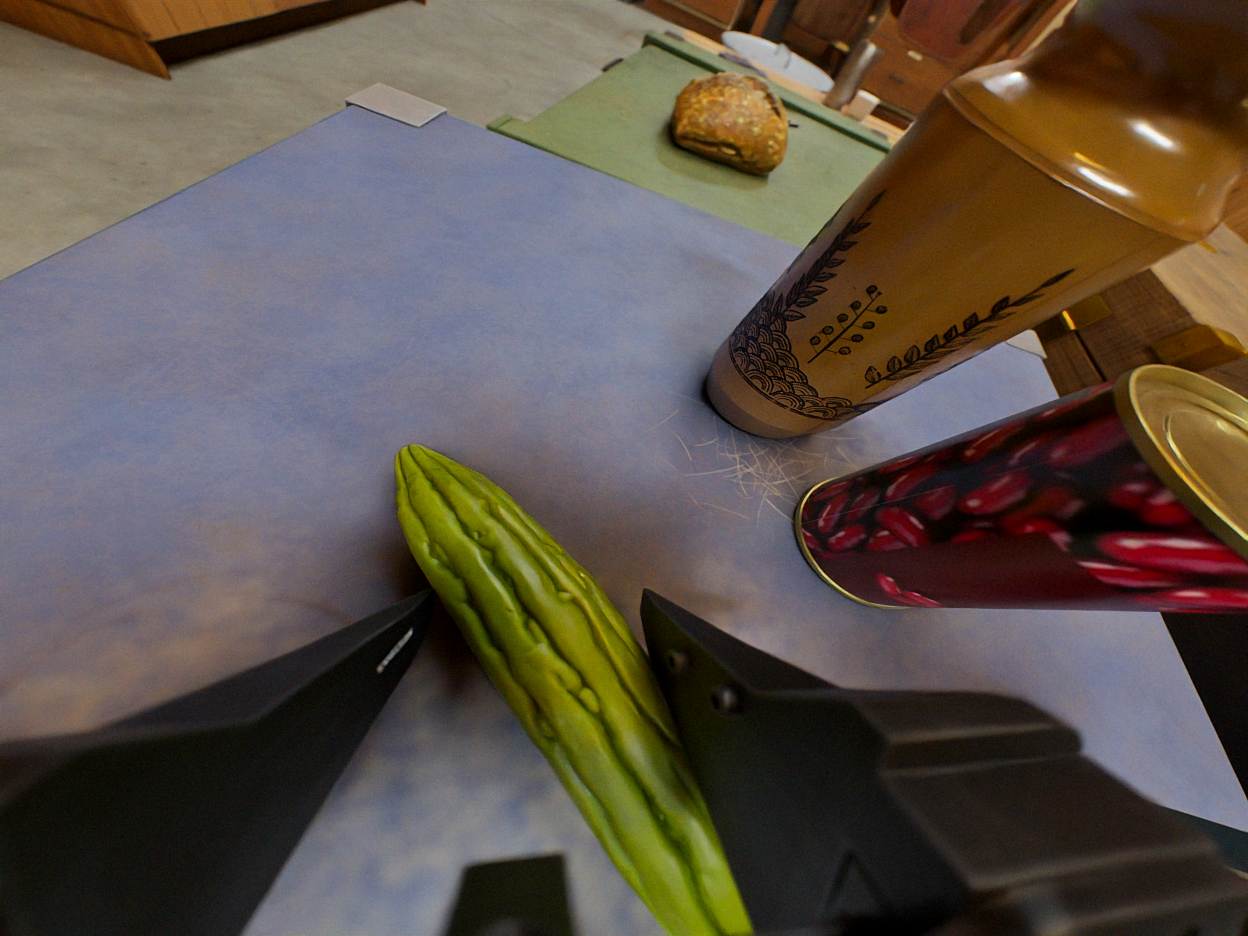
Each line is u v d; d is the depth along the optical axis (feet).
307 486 0.417
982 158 0.263
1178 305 1.462
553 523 0.472
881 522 0.434
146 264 0.487
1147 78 0.223
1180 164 0.239
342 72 4.246
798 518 0.561
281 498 0.405
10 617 0.313
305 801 0.211
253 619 0.353
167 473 0.388
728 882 0.269
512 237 0.703
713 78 1.655
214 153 3.193
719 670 0.245
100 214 2.655
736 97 1.637
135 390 0.416
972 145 0.264
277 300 0.513
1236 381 1.463
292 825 0.203
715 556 0.510
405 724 0.348
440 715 0.357
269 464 0.418
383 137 0.739
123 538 0.355
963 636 0.557
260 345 0.478
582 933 0.316
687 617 0.318
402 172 0.705
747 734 0.216
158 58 3.326
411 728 0.347
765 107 1.671
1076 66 0.239
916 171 0.297
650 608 0.356
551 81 5.563
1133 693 0.593
